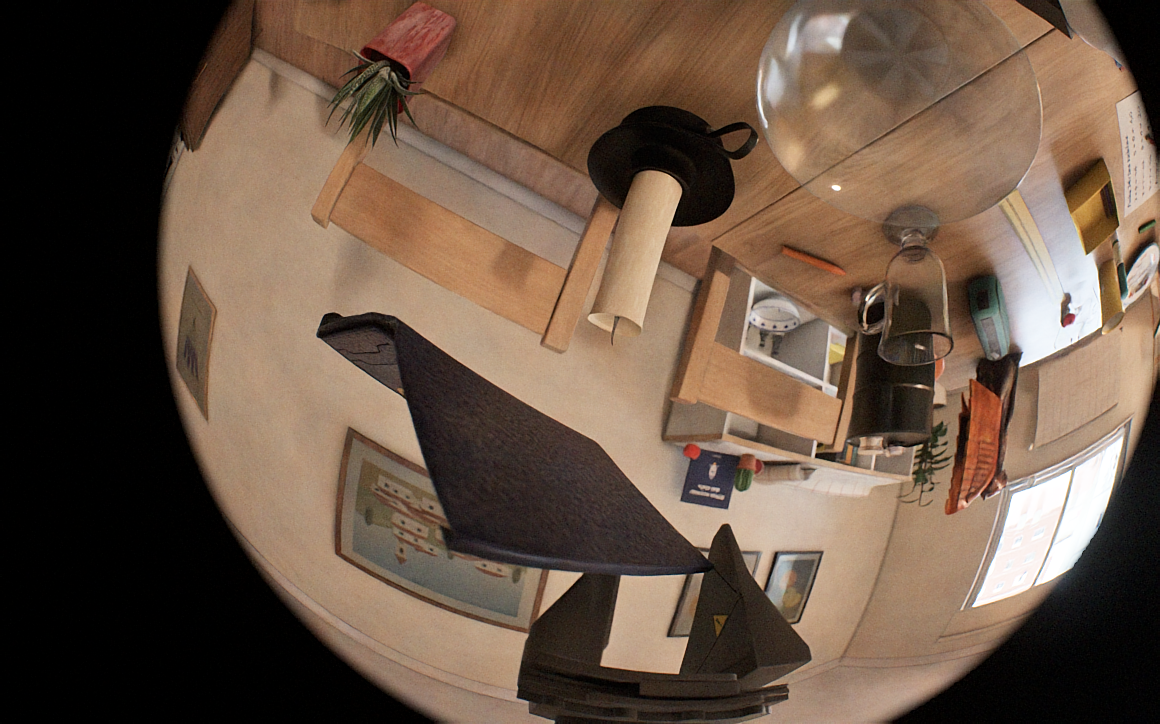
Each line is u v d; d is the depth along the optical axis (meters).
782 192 0.439
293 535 0.724
